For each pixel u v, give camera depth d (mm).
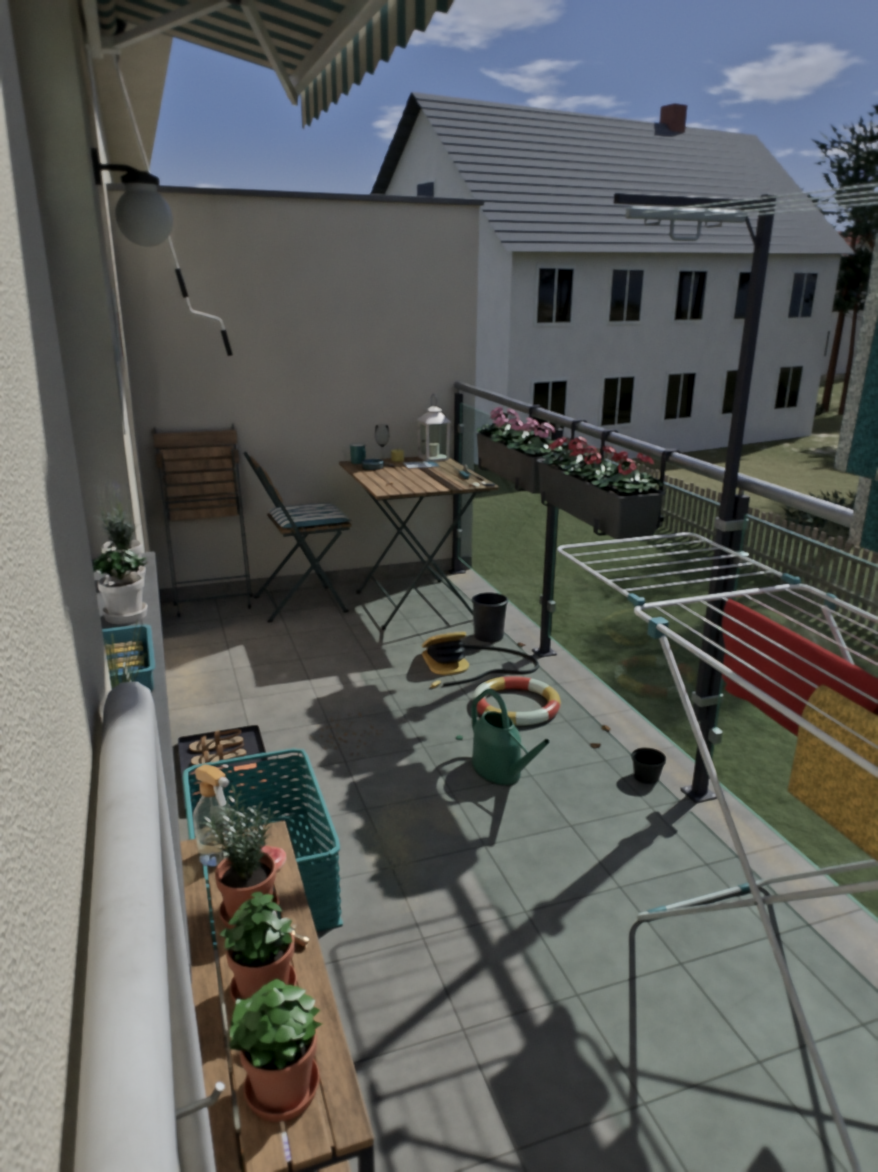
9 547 356
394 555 4771
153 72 4479
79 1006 398
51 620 456
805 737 1625
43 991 319
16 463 400
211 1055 1334
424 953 2136
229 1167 1167
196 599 4226
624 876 2419
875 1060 1856
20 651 354
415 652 3848
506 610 4345
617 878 2411
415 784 2847
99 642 733
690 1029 1928
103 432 2101
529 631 4090
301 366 4235
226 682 3545
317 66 2850
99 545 2191
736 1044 1891
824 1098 1768
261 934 1369
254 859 1600
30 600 394
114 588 1755
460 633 3639
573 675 3641
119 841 458
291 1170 1181
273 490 3937
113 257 3556
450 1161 1634
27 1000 290
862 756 1497
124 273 3822
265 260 4008
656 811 2716
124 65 4335
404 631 4074
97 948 391
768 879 2369
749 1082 1802
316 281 4120
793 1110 1742
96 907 418
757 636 1942
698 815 2698
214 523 4354
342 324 4233
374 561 4741
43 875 346
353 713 3305
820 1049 1881
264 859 1638
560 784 2856
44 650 419
